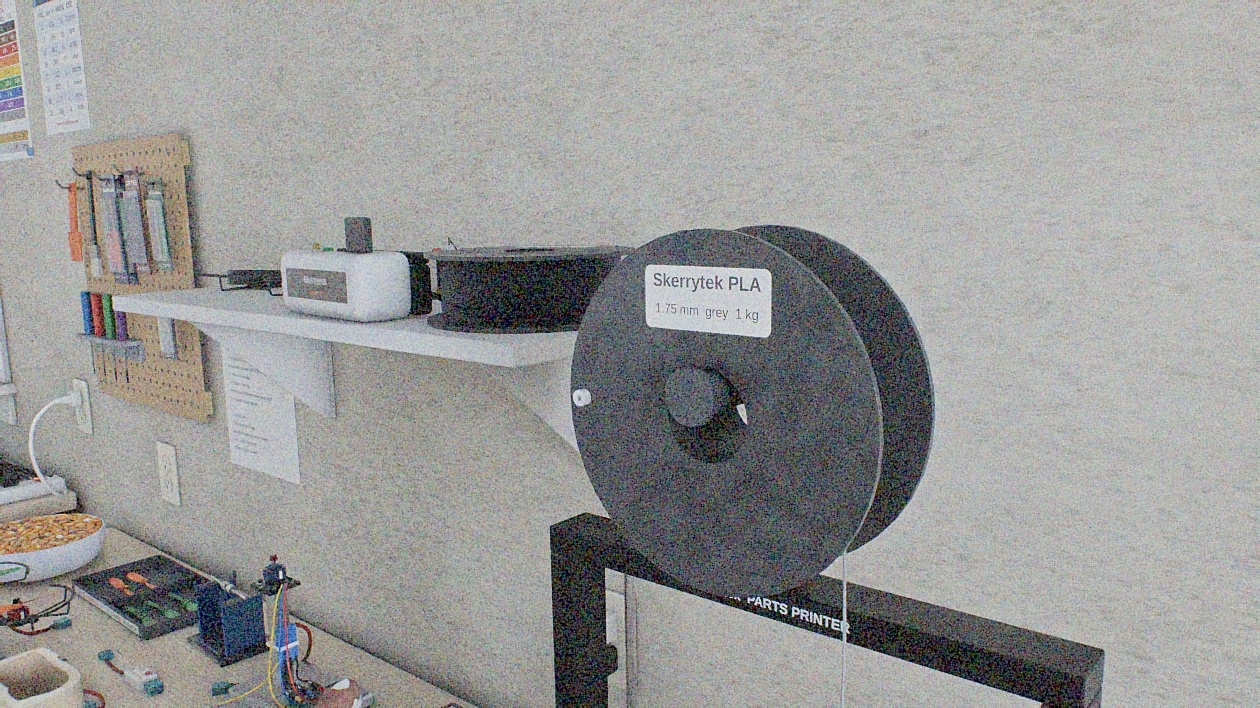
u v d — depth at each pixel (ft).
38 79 6.300
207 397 5.312
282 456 4.924
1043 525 2.467
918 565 2.710
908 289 2.613
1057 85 2.296
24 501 6.602
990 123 2.410
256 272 4.215
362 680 4.311
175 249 5.215
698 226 3.035
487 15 3.511
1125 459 2.317
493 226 3.651
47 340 6.860
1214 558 2.222
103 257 5.847
